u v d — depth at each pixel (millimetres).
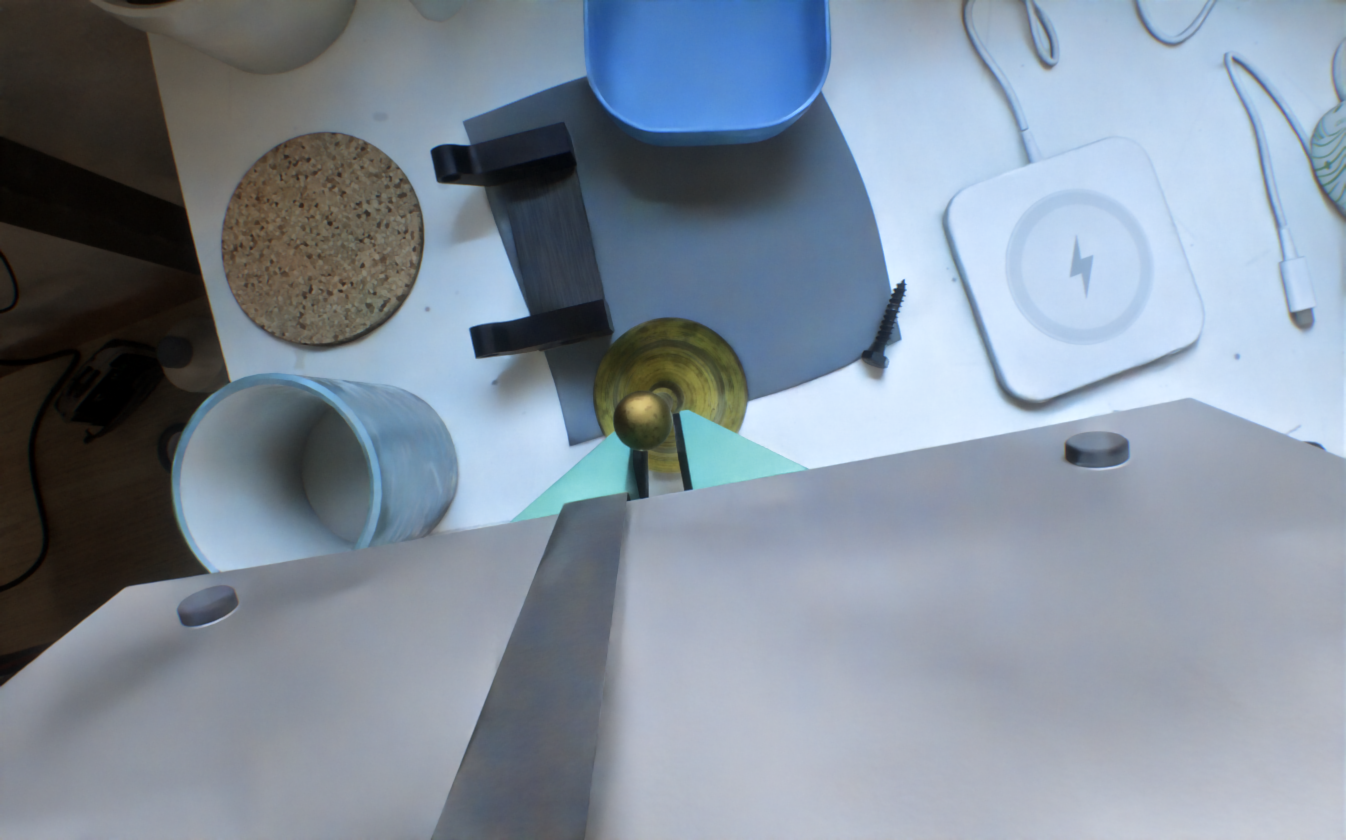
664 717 50
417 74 366
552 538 78
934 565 63
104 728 60
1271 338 341
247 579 87
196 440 277
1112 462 73
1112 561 58
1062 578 57
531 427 362
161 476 898
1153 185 336
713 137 319
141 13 280
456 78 365
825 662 53
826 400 354
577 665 51
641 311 358
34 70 475
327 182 362
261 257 364
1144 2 340
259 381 271
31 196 474
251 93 371
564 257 350
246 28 313
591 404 359
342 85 368
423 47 366
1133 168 337
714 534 76
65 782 53
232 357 371
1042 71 349
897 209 352
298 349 369
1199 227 344
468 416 363
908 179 352
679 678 54
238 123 371
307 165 363
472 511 363
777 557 69
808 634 57
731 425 344
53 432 908
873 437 352
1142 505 65
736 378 344
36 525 909
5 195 457
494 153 330
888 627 55
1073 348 338
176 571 896
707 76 351
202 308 896
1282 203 341
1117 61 346
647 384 295
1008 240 340
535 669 51
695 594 65
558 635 56
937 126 351
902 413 352
